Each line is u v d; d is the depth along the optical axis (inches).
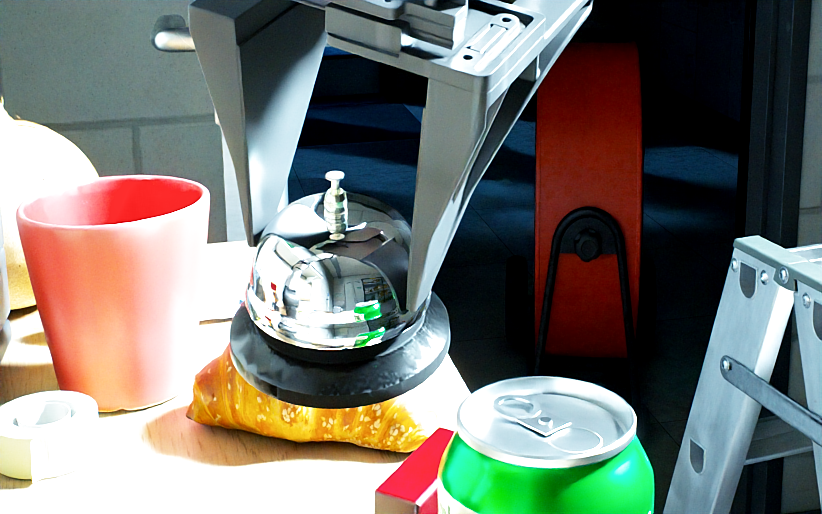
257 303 17.65
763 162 87.68
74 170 32.74
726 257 161.35
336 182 17.63
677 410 119.59
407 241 17.78
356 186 197.02
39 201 28.45
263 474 24.87
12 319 33.14
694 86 230.43
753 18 108.55
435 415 25.52
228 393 25.91
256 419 25.58
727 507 61.23
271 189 18.50
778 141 86.39
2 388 29.00
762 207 88.43
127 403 27.46
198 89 76.50
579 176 106.22
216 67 17.33
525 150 216.76
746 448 59.28
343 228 17.54
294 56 18.33
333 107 252.71
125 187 29.81
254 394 25.55
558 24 17.26
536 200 106.47
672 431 115.48
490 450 13.88
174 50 42.32
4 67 73.84
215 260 37.38
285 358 17.52
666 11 241.15
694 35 228.96
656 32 246.47
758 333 55.82
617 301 108.50
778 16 85.29
